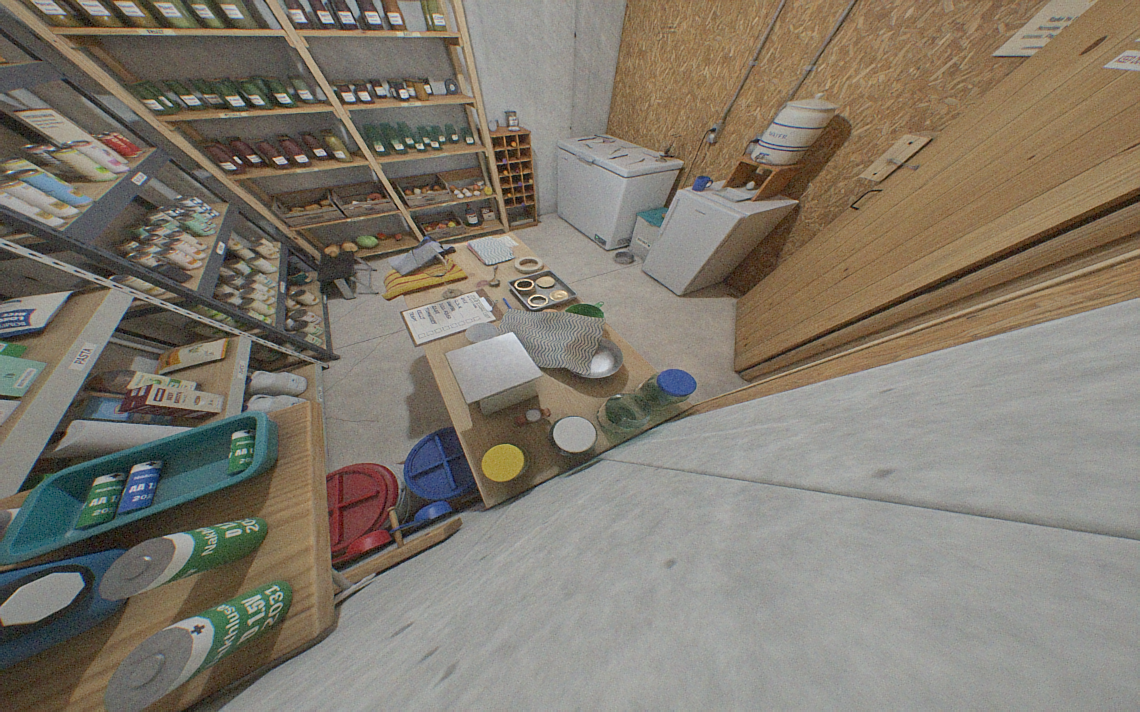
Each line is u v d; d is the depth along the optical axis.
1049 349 0.104
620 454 0.415
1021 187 0.658
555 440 0.434
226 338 1.119
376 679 0.095
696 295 2.090
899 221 0.952
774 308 1.483
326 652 0.147
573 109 2.167
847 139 1.242
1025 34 0.826
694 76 1.630
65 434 0.642
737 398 0.425
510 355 0.531
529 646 0.074
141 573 0.147
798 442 0.129
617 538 0.117
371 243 2.206
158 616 0.173
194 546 0.162
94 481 0.218
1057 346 0.103
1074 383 0.077
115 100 1.295
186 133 1.470
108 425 0.675
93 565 0.170
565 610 0.083
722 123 1.633
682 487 0.143
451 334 0.779
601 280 2.203
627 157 1.926
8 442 0.523
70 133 0.982
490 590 0.126
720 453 0.172
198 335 1.247
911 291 0.809
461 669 0.078
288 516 0.209
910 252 0.862
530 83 1.904
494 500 0.508
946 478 0.064
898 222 0.955
